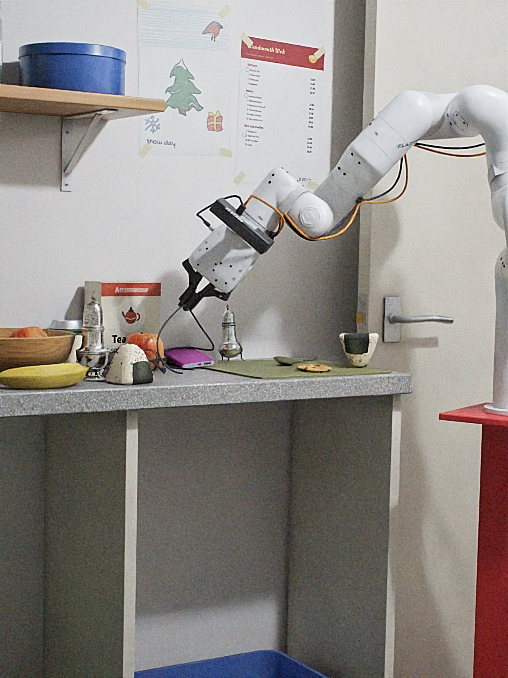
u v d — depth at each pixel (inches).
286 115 103.34
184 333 99.57
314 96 104.74
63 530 90.41
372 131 88.26
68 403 78.08
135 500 82.53
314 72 104.56
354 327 108.85
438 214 104.84
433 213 104.55
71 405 78.20
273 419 104.88
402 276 103.36
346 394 89.99
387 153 88.09
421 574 106.75
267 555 105.56
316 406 102.14
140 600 99.15
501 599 89.74
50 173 92.35
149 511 99.01
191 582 101.62
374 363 102.53
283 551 106.44
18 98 81.50
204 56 98.70
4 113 90.07
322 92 105.16
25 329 83.97
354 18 106.44
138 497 98.37
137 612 99.08
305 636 104.13
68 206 93.32
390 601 95.24
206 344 100.76
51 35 91.60
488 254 108.00
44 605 93.55
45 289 92.80
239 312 102.26
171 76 97.23
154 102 86.90
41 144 91.79
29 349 80.62
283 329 104.77
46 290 92.85
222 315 98.93
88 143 93.84
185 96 98.03
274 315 104.17
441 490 107.21
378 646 96.01
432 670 108.17
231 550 103.53
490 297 108.47
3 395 75.70
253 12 100.91
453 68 104.52
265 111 102.19
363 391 90.83
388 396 94.37
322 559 101.89
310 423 102.89
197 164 99.10
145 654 99.76
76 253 93.95
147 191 96.84
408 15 101.72
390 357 103.33
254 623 105.33
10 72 90.10
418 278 104.24
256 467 104.29
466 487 108.65
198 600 102.12
